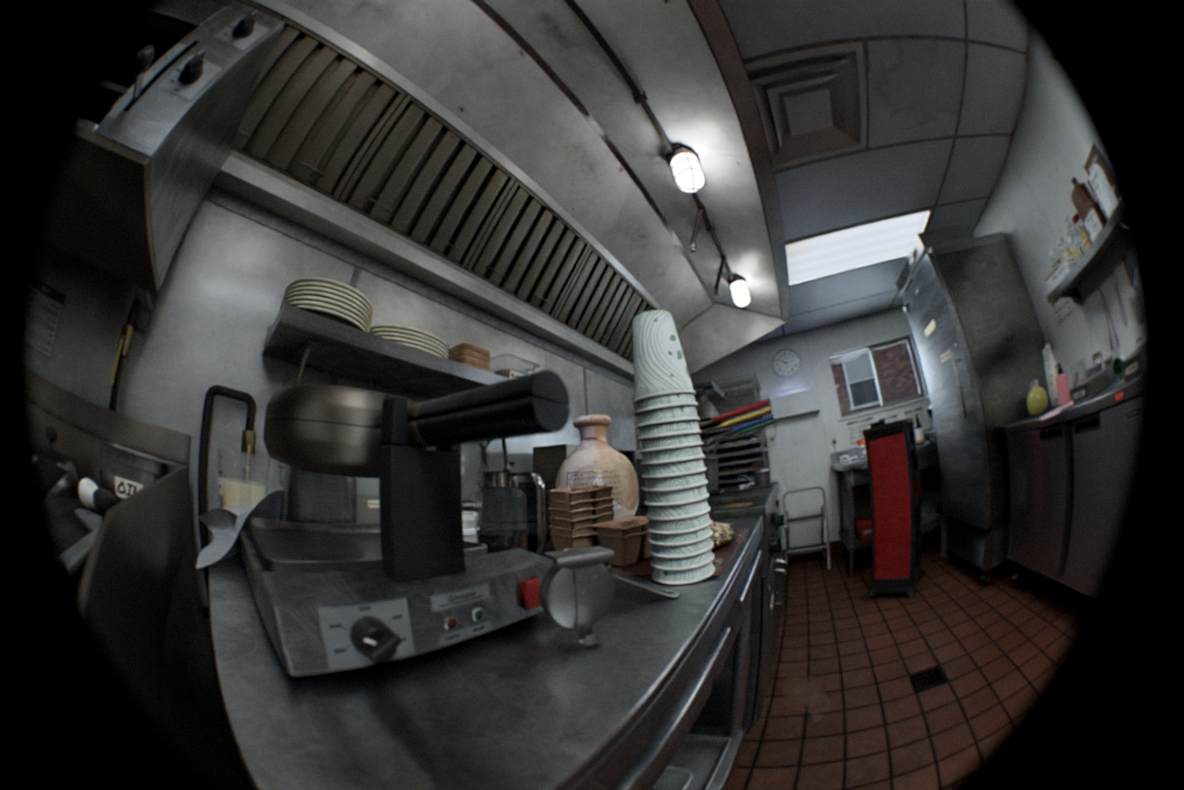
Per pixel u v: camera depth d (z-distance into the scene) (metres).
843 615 1.302
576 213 1.366
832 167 1.192
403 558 0.195
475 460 1.103
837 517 2.503
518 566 0.269
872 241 1.681
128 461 0.160
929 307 1.431
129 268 0.200
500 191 1.116
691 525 0.361
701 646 0.221
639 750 0.114
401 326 0.755
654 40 0.620
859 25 0.498
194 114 0.155
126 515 0.053
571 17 0.606
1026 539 0.466
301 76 0.469
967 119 0.597
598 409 1.876
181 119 0.129
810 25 0.582
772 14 0.589
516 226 1.216
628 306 1.921
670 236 1.689
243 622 0.124
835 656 0.945
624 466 0.657
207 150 0.272
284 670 0.097
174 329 0.377
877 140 0.966
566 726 0.111
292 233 0.669
